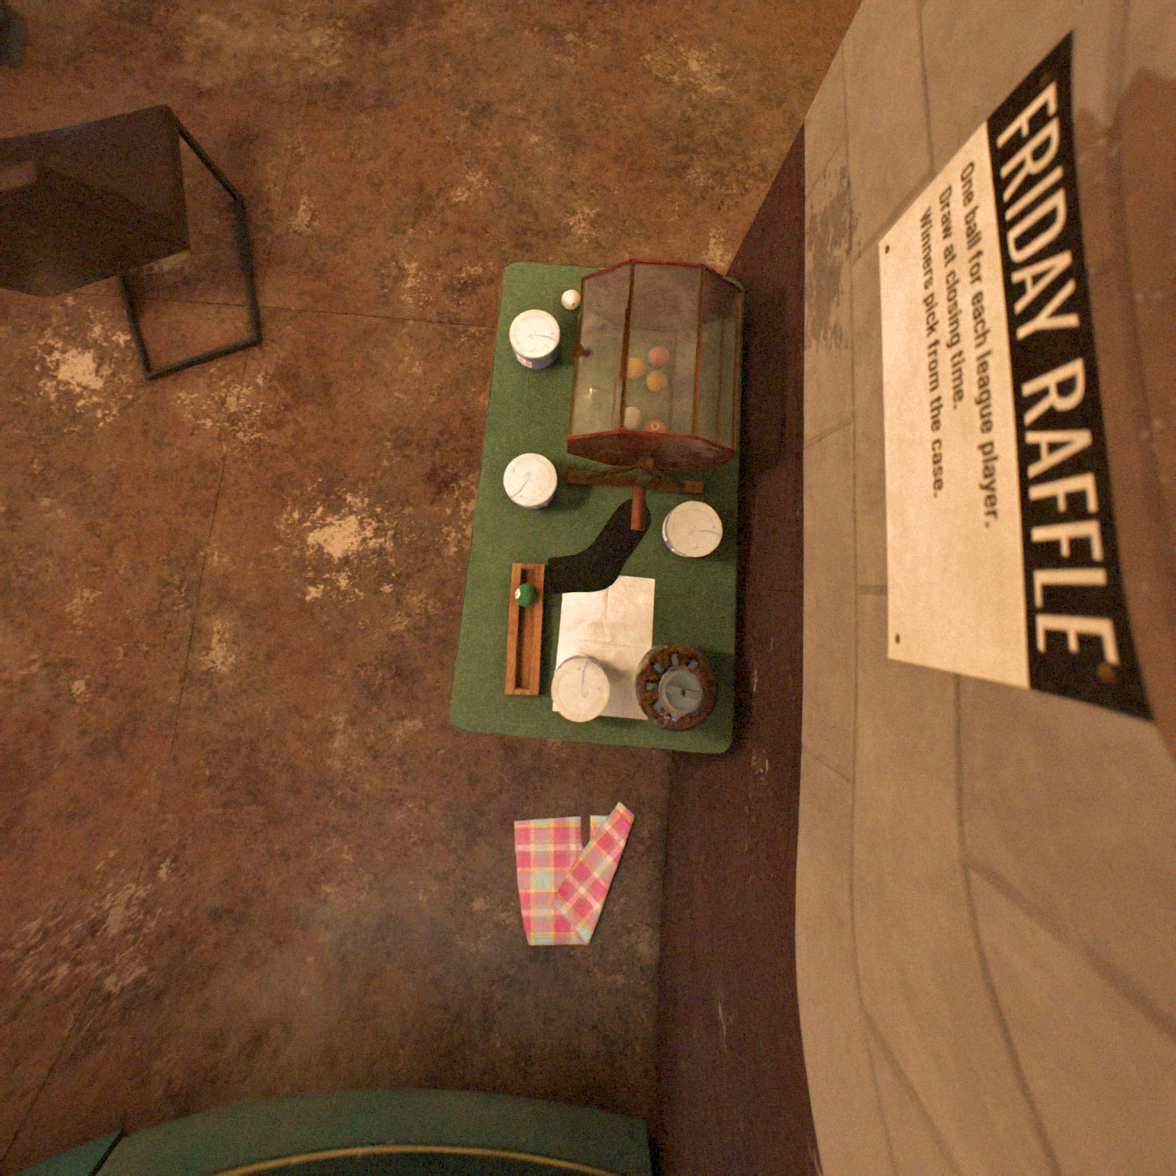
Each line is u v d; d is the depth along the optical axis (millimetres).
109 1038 1686
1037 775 427
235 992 1689
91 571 1933
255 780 1800
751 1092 963
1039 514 445
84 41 2379
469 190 2233
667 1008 1543
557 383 1278
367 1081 1649
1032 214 476
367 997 1680
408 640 1890
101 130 1727
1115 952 394
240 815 1778
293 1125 1600
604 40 2378
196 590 1922
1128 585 369
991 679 479
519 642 1157
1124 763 372
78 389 2067
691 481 1220
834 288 885
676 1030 1438
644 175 2246
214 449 2021
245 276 2121
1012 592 466
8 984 1718
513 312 1313
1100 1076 421
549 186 2237
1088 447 404
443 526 1966
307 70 2351
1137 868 374
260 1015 1678
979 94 559
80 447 2022
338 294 2143
